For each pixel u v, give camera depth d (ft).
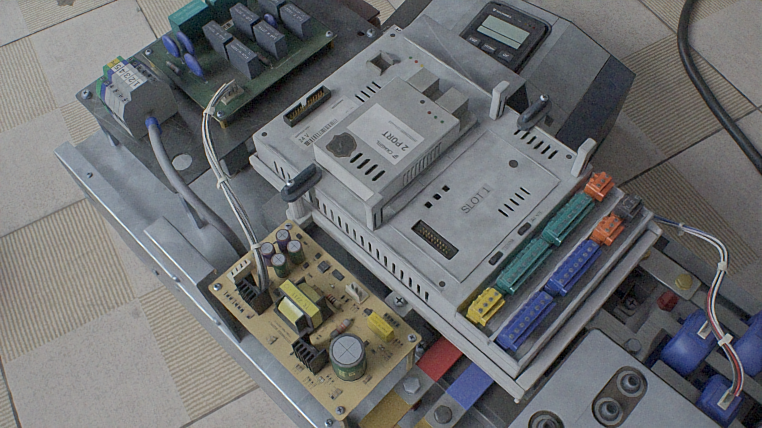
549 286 1.424
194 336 2.280
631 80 2.434
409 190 1.530
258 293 1.404
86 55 2.948
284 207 1.685
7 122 2.766
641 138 2.667
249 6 1.887
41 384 2.201
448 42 1.830
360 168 1.500
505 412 1.477
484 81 1.757
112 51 2.957
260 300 1.423
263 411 2.148
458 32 2.425
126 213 1.823
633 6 3.044
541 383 1.475
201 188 1.898
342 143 1.510
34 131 2.739
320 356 1.348
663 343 1.630
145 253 1.833
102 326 2.303
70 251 2.453
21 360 2.244
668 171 2.585
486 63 1.789
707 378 1.597
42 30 3.035
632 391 1.393
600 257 1.486
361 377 1.393
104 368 2.227
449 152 1.581
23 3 3.131
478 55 1.804
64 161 1.915
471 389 1.473
